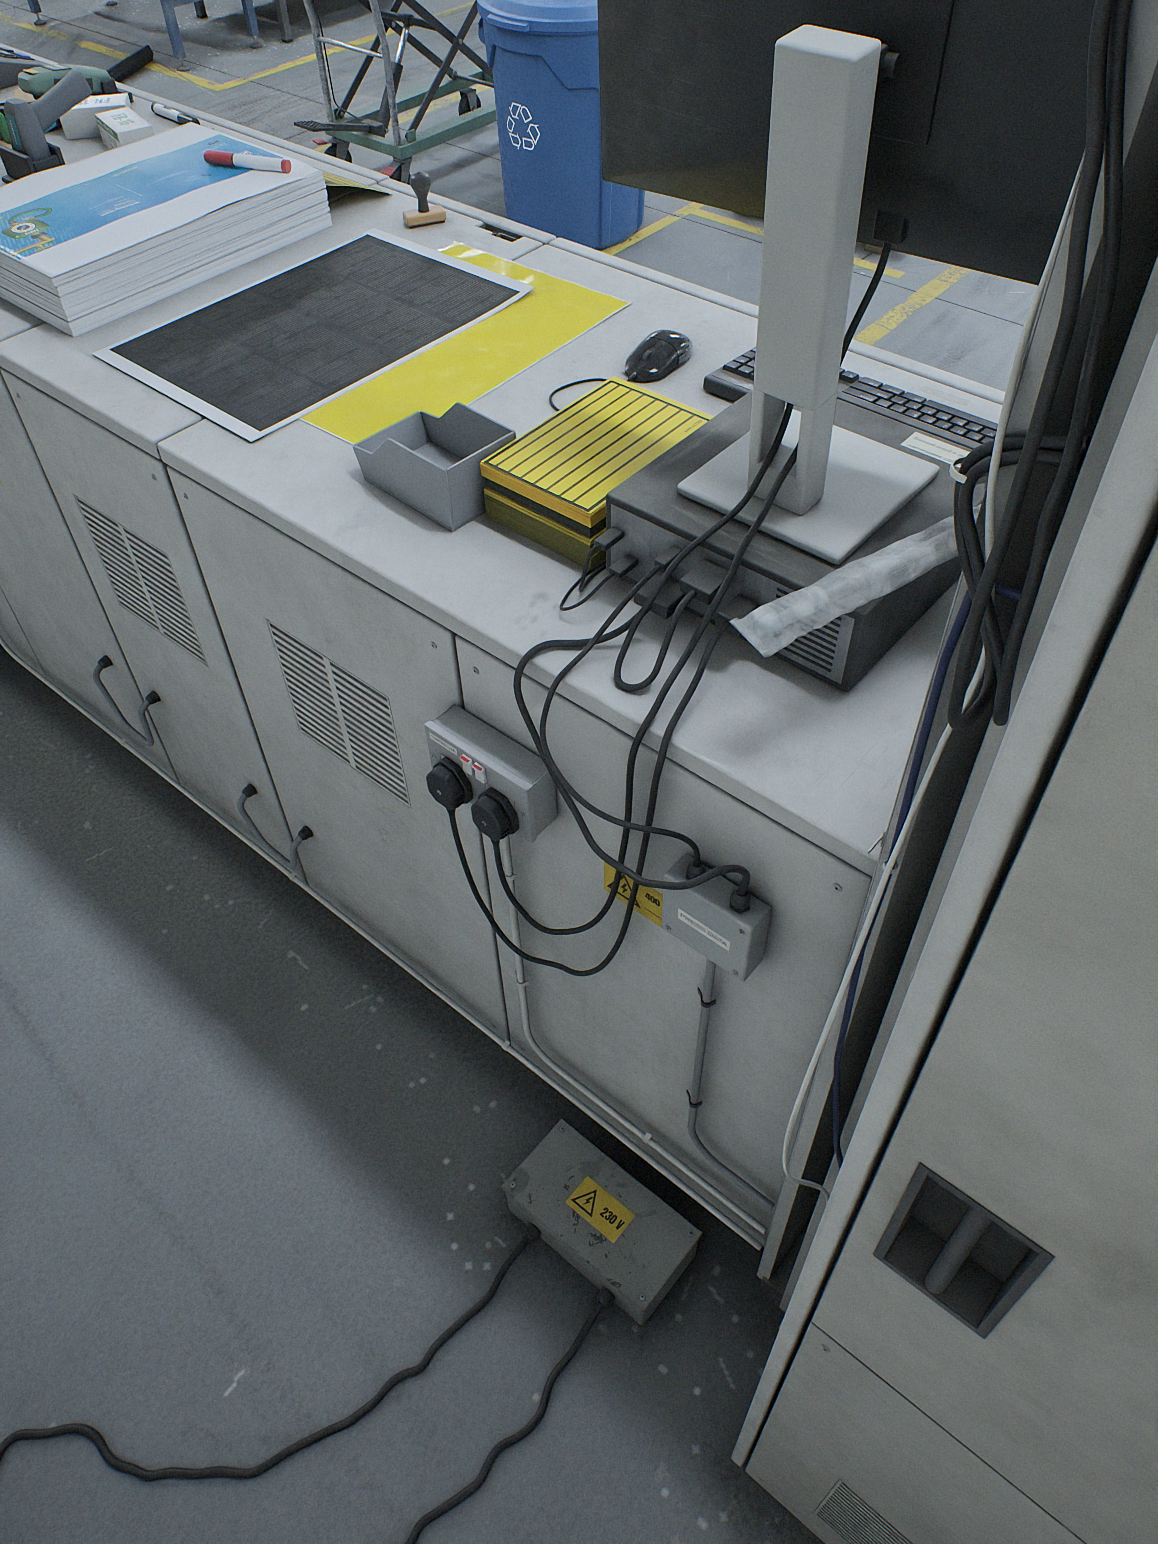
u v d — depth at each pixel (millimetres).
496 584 1119
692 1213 1685
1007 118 779
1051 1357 693
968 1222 664
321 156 1896
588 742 1064
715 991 1191
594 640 1024
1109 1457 721
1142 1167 525
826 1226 800
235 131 1993
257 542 1282
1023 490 516
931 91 788
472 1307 1591
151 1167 1746
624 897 1200
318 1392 1531
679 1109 1446
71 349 1458
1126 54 434
